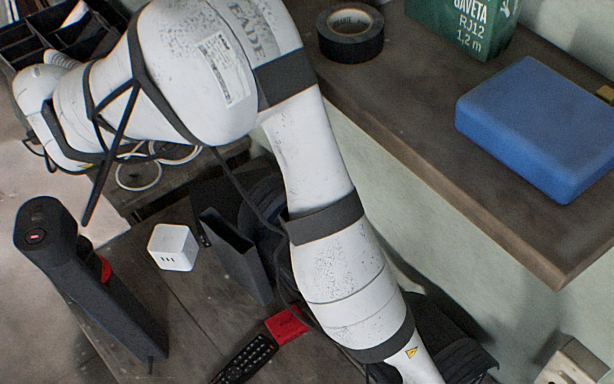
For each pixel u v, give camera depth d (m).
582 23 0.414
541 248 0.348
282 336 0.968
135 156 1.183
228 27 0.303
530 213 0.361
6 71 1.311
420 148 0.389
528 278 0.689
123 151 1.190
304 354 0.984
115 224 2.140
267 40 0.321
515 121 0.359
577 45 0.429
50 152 0.525
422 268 0.925
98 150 0.502
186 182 1.180
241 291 1.046
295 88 0.345
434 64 0.432
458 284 0.855
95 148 0.495
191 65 0.296
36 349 1.882
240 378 0.936
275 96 0.334
